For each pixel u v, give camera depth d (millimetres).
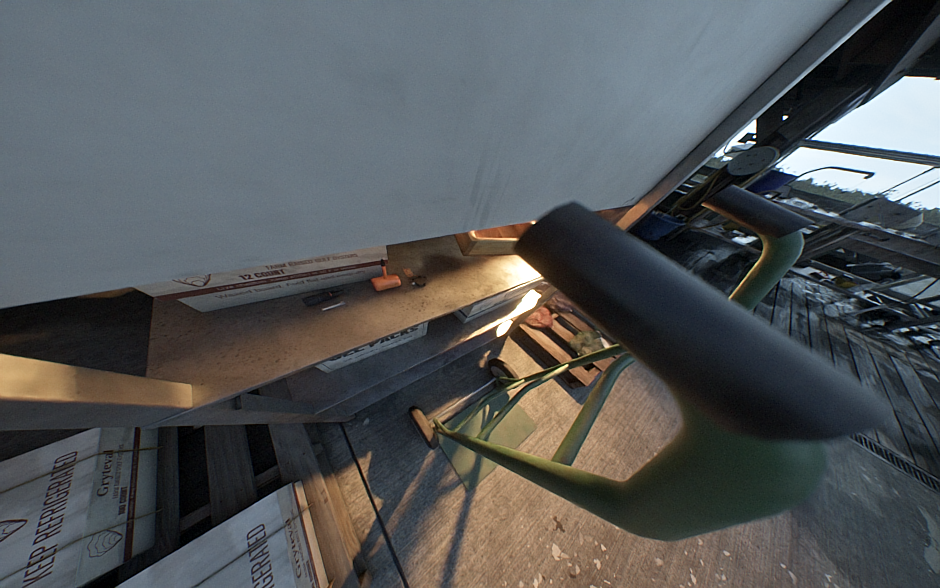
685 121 313
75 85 73
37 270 103
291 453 675
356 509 685
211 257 138
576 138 222
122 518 485
